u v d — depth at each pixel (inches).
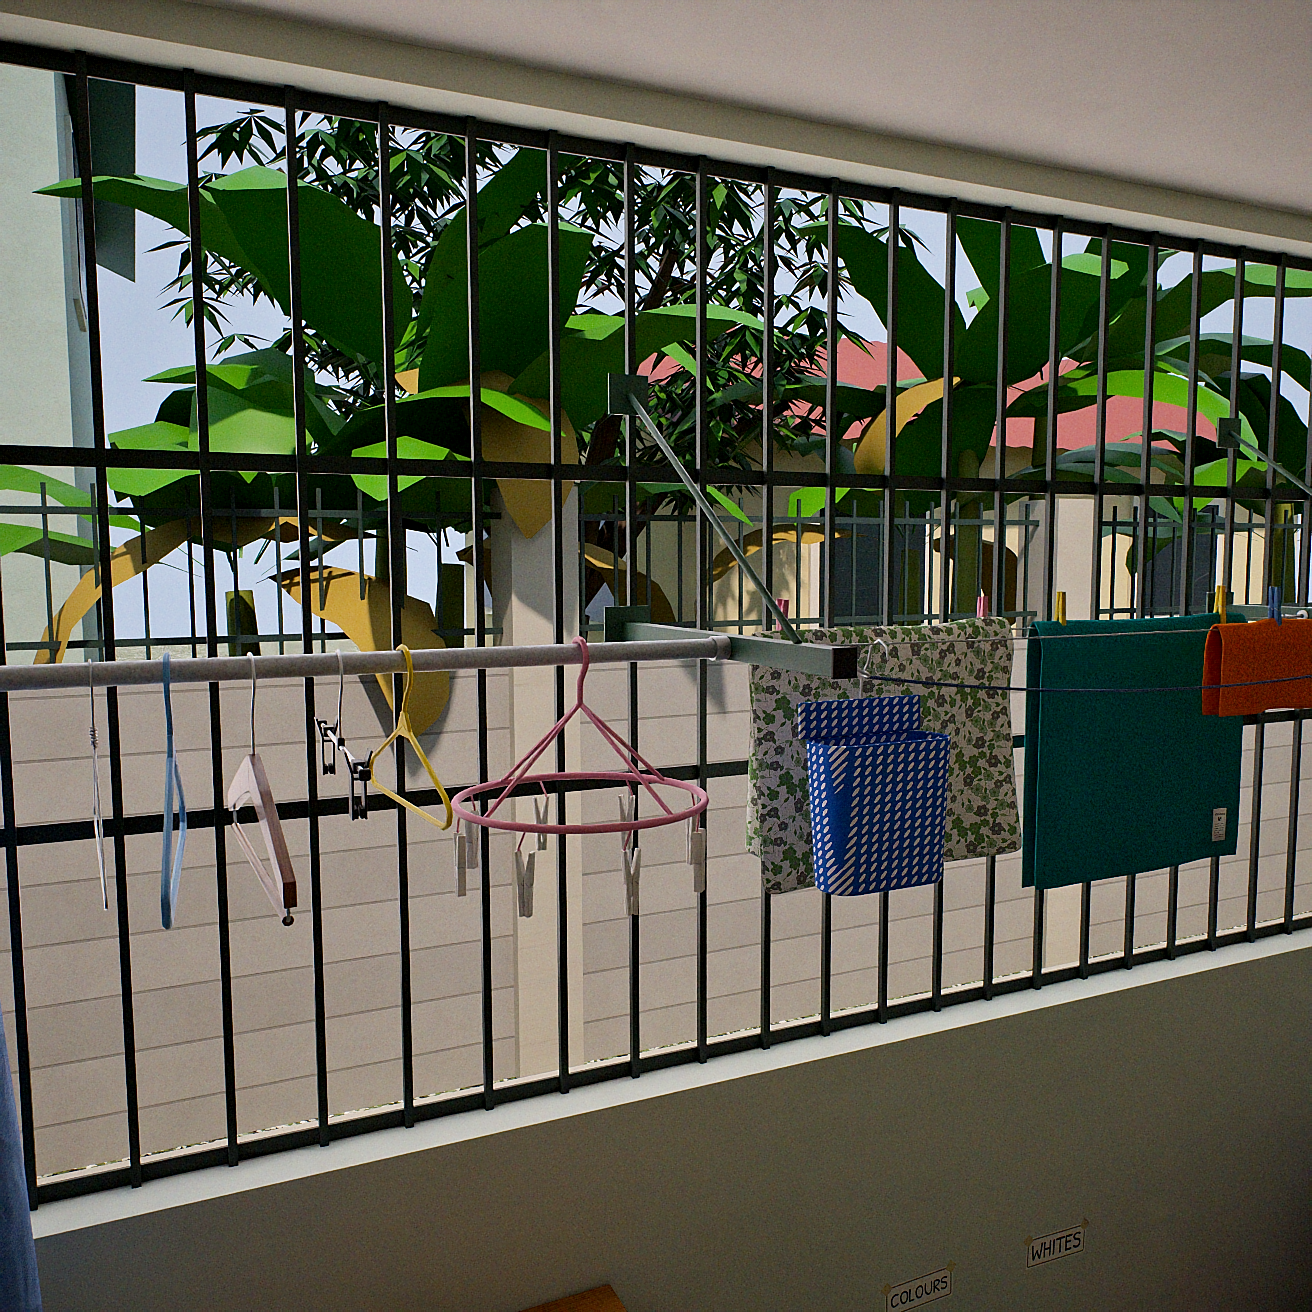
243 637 150.13
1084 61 59.35
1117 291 229.27
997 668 69.93
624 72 60.47
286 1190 59.16
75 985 142.73
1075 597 206.90
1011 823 70.43
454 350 157.97
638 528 267.82
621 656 52.78
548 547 162.46
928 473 250.51
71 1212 56.34
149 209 174.34
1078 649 72.59
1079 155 73.26
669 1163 69.06
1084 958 86.62
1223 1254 92.45
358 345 185.21
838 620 190.62
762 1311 72.98
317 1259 60.17
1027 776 73.28
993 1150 80.52
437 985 163.19
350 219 159.74
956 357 235.26
